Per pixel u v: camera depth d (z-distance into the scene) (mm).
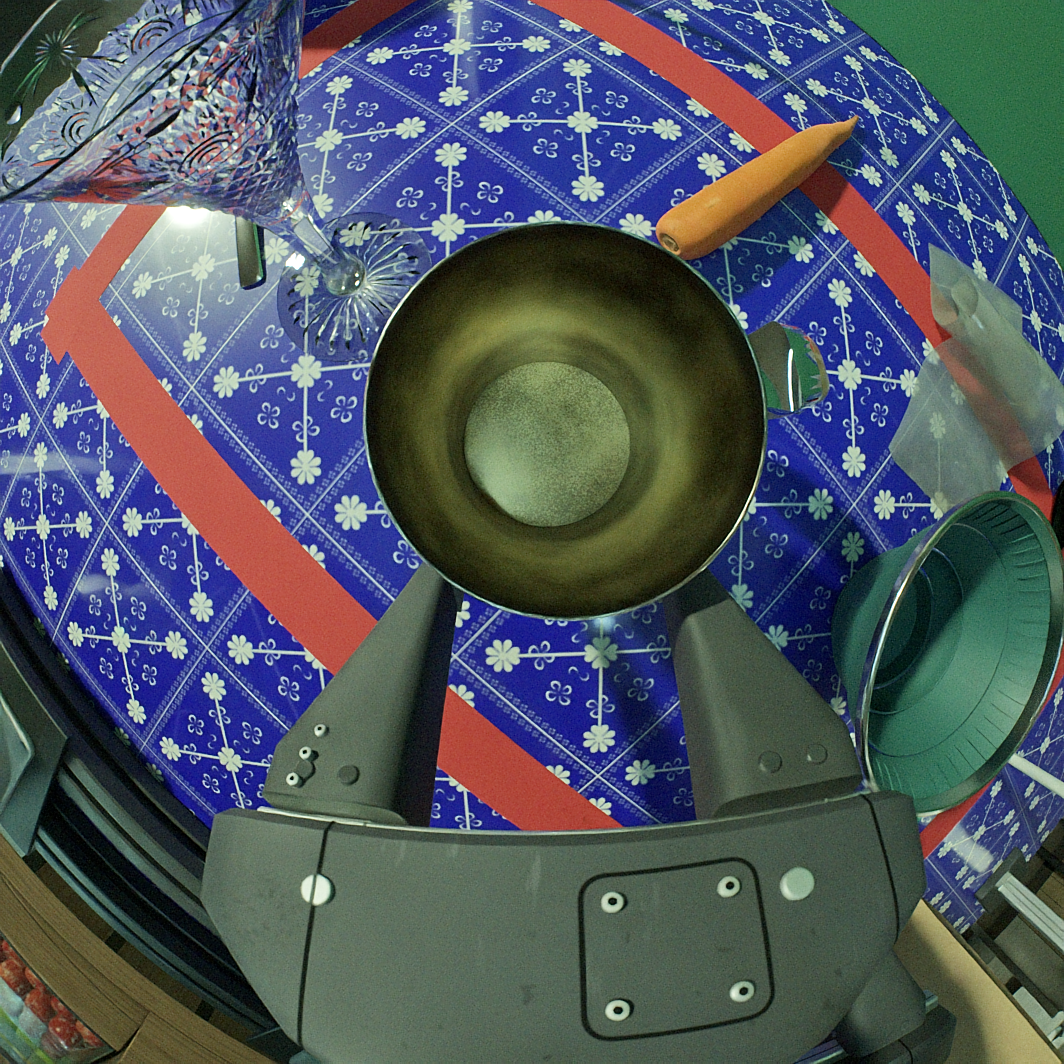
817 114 204
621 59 201
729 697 99
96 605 227
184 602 227
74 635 228
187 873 202
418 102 203
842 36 195
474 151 207
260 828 76
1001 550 173
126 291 209
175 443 219
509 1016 51
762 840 68
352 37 195
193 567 225
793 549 229
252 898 66
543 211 212
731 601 123
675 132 207
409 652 120
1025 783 254
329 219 210
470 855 73
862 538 230
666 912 62
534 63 201
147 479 220
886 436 224
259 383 217
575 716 235
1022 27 87
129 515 222
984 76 146
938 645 217
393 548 226
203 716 234
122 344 212
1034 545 156
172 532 224
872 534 229
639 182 210
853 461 226
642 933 60
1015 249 212
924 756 183
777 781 82
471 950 60
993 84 145
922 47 167
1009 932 1243
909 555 152
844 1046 91
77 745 201
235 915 63
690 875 66
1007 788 253
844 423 224
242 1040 620
